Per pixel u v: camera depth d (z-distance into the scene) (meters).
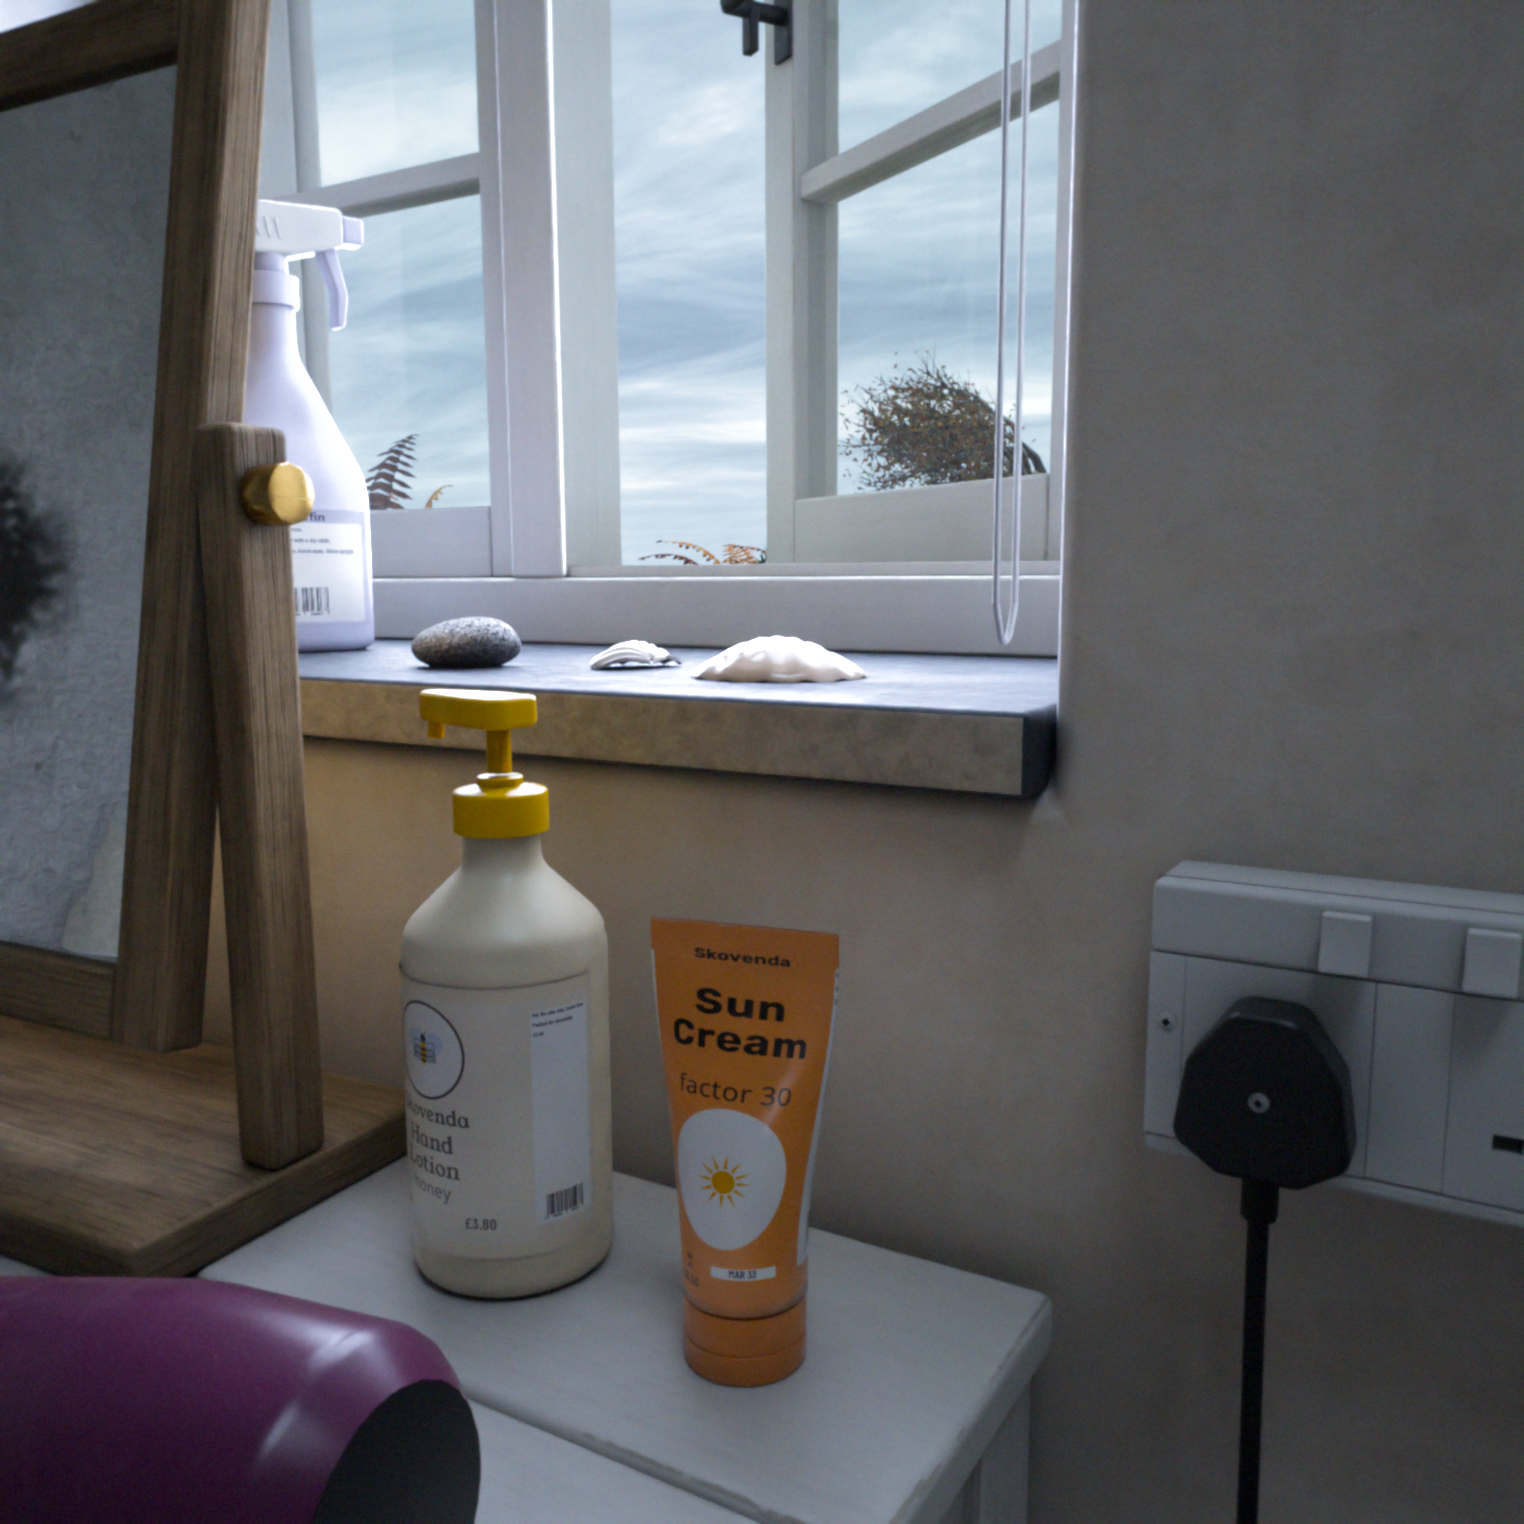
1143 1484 0.460
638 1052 0.553
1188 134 0.397
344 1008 0.646
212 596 0.466
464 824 0.441
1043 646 0.713
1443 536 0.376
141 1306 0.301
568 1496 0.350
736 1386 0.396
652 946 0.408
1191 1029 0.394
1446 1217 0.398
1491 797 0.378
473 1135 0.433
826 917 0.497
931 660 0.698
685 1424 0.380
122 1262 0.440
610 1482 0.355
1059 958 0.451
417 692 0.573
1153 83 0.401
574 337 0.873
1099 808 0.438
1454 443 0.371
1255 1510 0.387
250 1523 0.254
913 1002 0.483
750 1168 0.389
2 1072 0.594
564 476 0.874
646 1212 0.506
